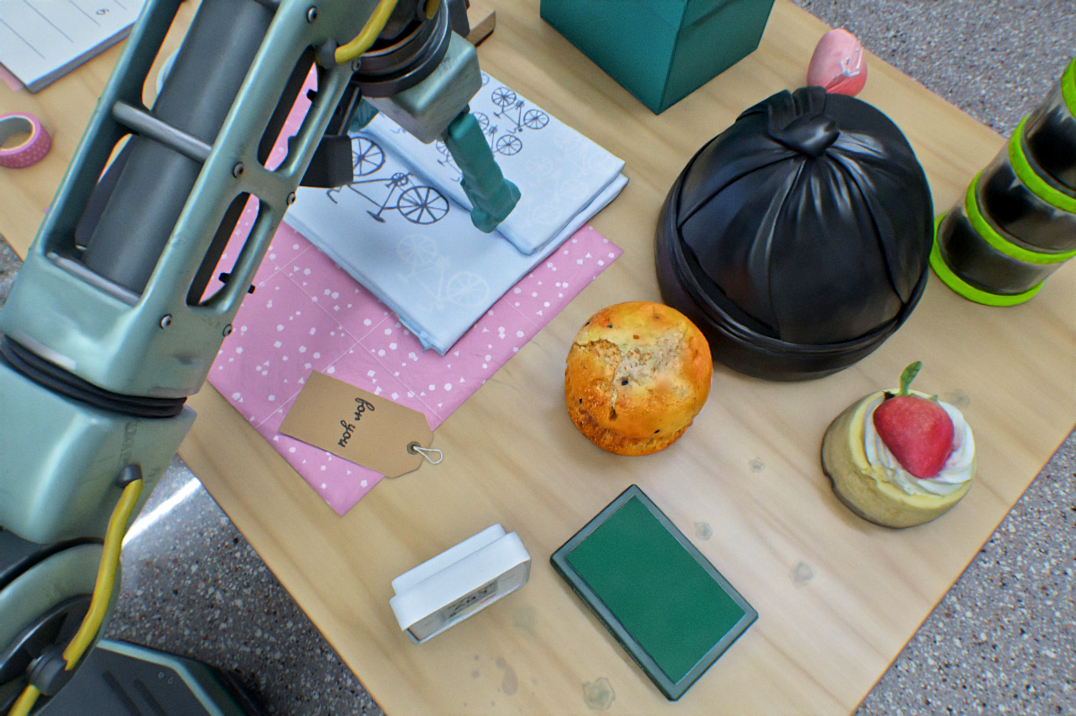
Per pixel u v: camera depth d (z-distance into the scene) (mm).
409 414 476
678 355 421
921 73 1875
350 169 377
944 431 408
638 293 518
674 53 535
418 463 463
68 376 274
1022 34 1938
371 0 302
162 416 304
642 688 410
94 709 1001
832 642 421
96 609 281
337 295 513
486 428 474
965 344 503
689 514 452
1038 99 1842
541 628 423
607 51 588
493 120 563
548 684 410
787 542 445
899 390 429
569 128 556
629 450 458
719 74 607
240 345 496
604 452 468
